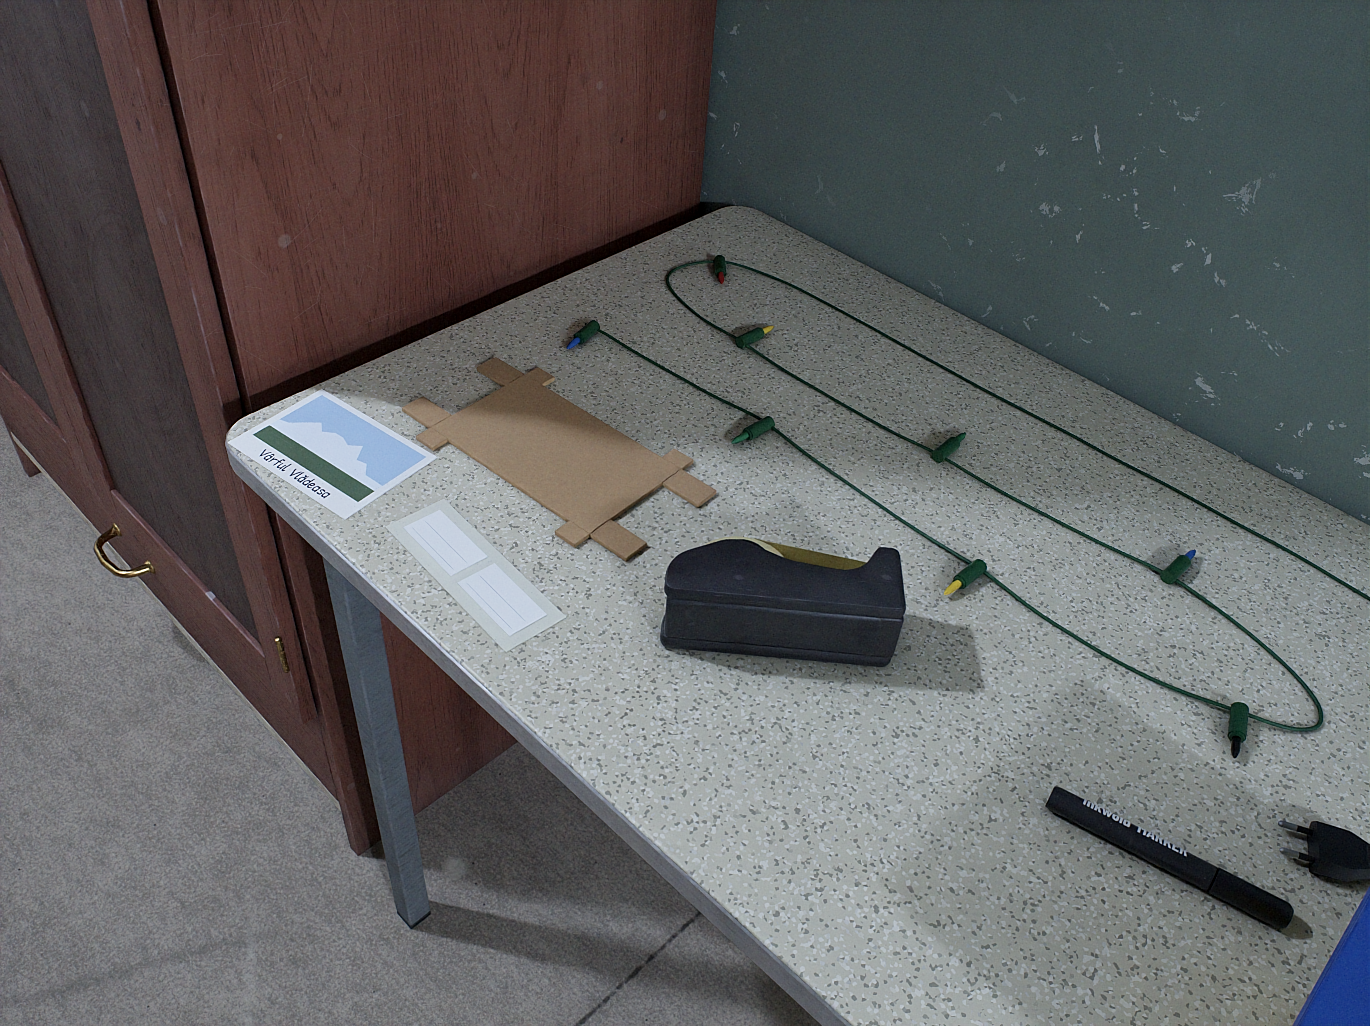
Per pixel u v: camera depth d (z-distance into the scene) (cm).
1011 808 65.9
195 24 74.1
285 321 91.7
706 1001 130.7
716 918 61.1
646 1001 130.2
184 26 73.6
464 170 97.1
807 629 70.8
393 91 87.9
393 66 86.7
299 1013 126.2
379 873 139.5
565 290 103.9
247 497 99.6
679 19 106.5
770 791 65.6
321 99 83.7
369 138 88.5
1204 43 81.1
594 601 75.6
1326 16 74.9
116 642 163.0
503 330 98.4
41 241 111.6
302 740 133.7
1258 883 63.3
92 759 148.3
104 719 153.1
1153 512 86.6
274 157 83.4
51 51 85.6
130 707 154.9
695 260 109.6
